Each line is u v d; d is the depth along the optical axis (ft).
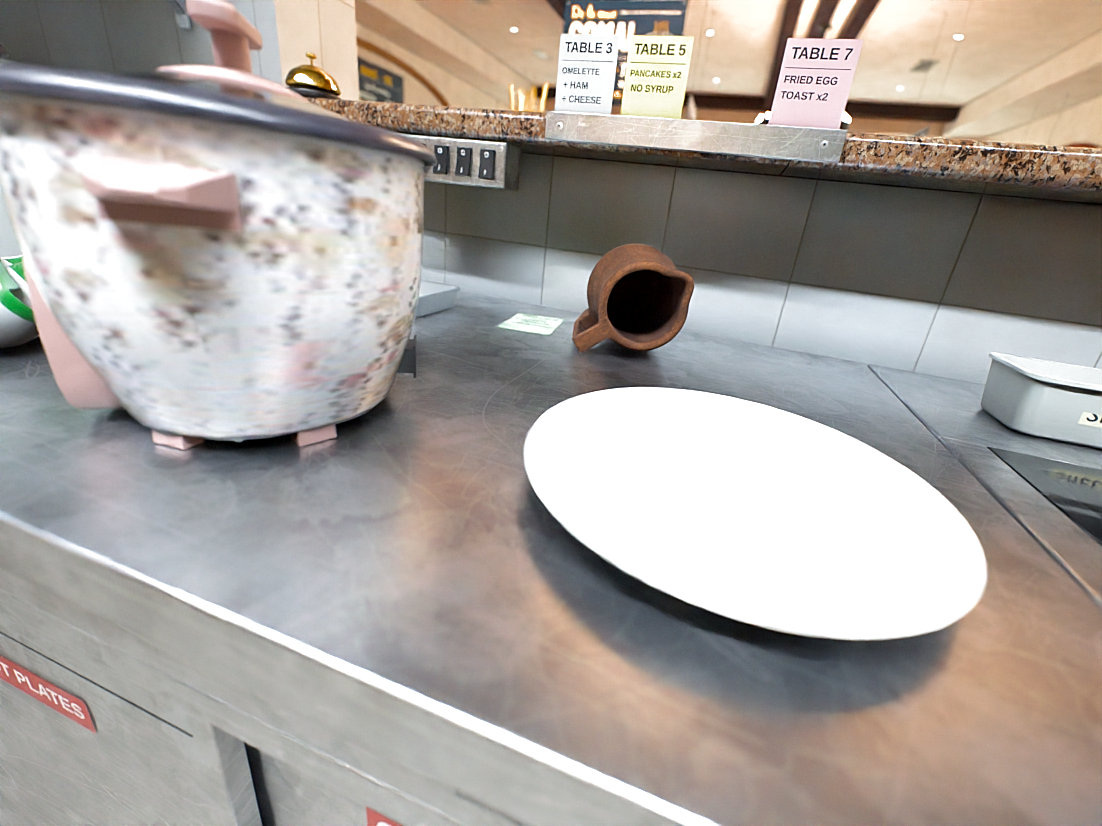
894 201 2.109
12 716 1.393
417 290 1.140
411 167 0.979
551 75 37.862
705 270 2.449
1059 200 1.928
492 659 0.600
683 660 0.630
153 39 3.064
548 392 1.488
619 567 0.783
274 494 0.861
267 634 0.600
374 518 0.830
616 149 2.029
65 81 0.623
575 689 0.575
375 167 0.875
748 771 0.510
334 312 0.899
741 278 2.407
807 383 1.898
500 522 0.858
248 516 0.798
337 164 0.813
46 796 1.549
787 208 2.247
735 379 1.839
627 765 0.502
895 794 0.505
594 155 2.288
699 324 2.545
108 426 1.013
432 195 2.795
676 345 2.243
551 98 41.972
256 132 0.724
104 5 3.100
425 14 27.090
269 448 1.003
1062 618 0.788
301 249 0.817
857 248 2.209
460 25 29.222
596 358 1.894
